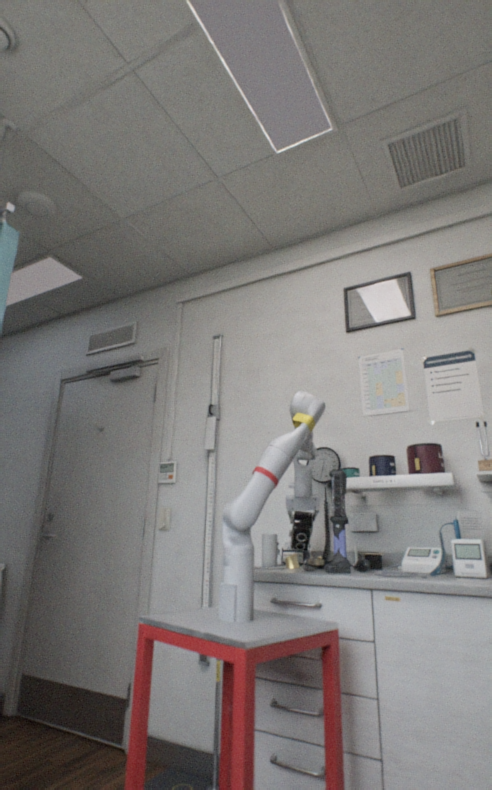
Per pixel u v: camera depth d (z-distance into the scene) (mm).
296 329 2378
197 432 2512
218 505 2316
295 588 1475
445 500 1806
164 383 2715
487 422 1811
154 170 2058
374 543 1895
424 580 1285
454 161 1981
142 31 1493
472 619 1218
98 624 2487
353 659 1333
